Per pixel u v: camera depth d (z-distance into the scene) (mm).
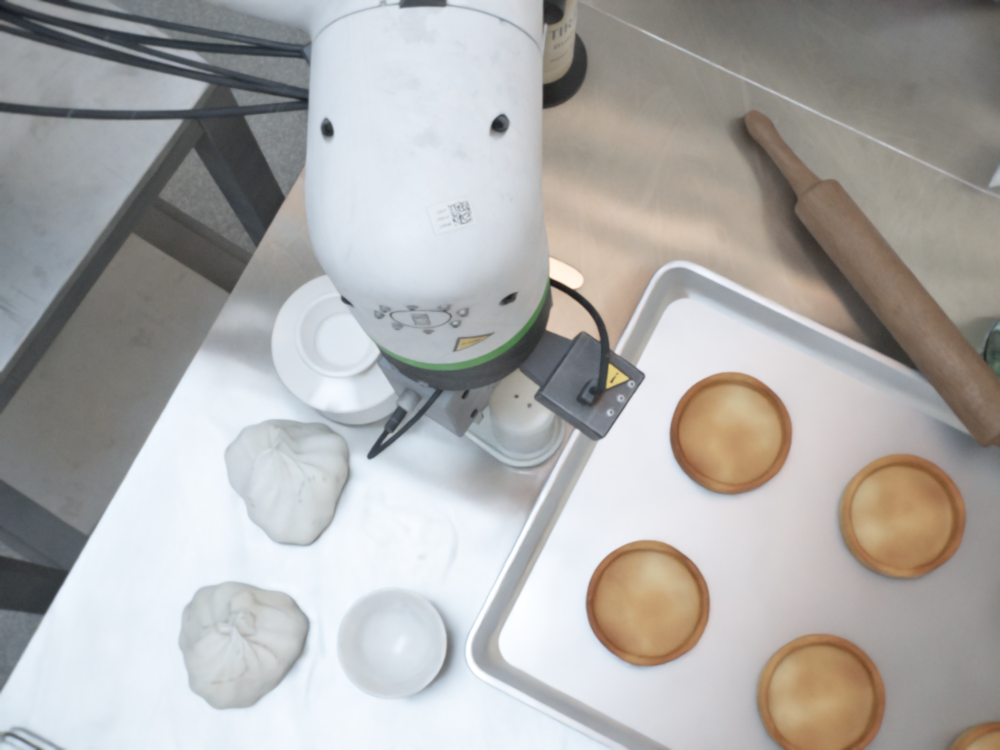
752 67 1073
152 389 1618
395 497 1007
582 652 980
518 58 607
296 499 965
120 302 1640
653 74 1072
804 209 1018
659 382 1020
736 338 1026
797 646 958
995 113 1064
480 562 997
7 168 1047
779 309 1008
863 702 964
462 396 783
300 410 1021
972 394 956
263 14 621
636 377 742
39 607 1369
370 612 953
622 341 1004
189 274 1646
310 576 996
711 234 1046
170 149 1064
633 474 1006
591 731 948
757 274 1039
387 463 1012
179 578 996
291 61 2045
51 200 1041
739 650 980
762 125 1043
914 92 1068
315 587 994
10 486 1698
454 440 1015
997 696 972
